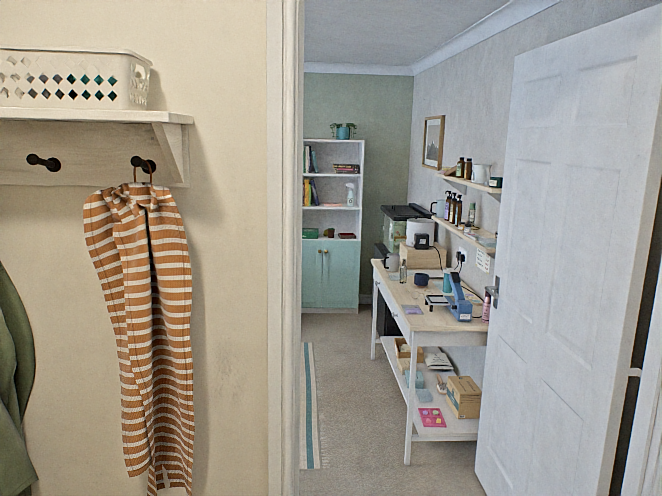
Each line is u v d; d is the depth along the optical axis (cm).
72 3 97.0
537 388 188.1
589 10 182.6
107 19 98.0
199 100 102.4
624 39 139.6
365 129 468.4
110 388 114.8
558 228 174.4
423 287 299.3
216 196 106.9
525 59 200.7
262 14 99.6
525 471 197.3
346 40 339.2
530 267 194.9
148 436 106.2
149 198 99.3
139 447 105.6
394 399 322.6
